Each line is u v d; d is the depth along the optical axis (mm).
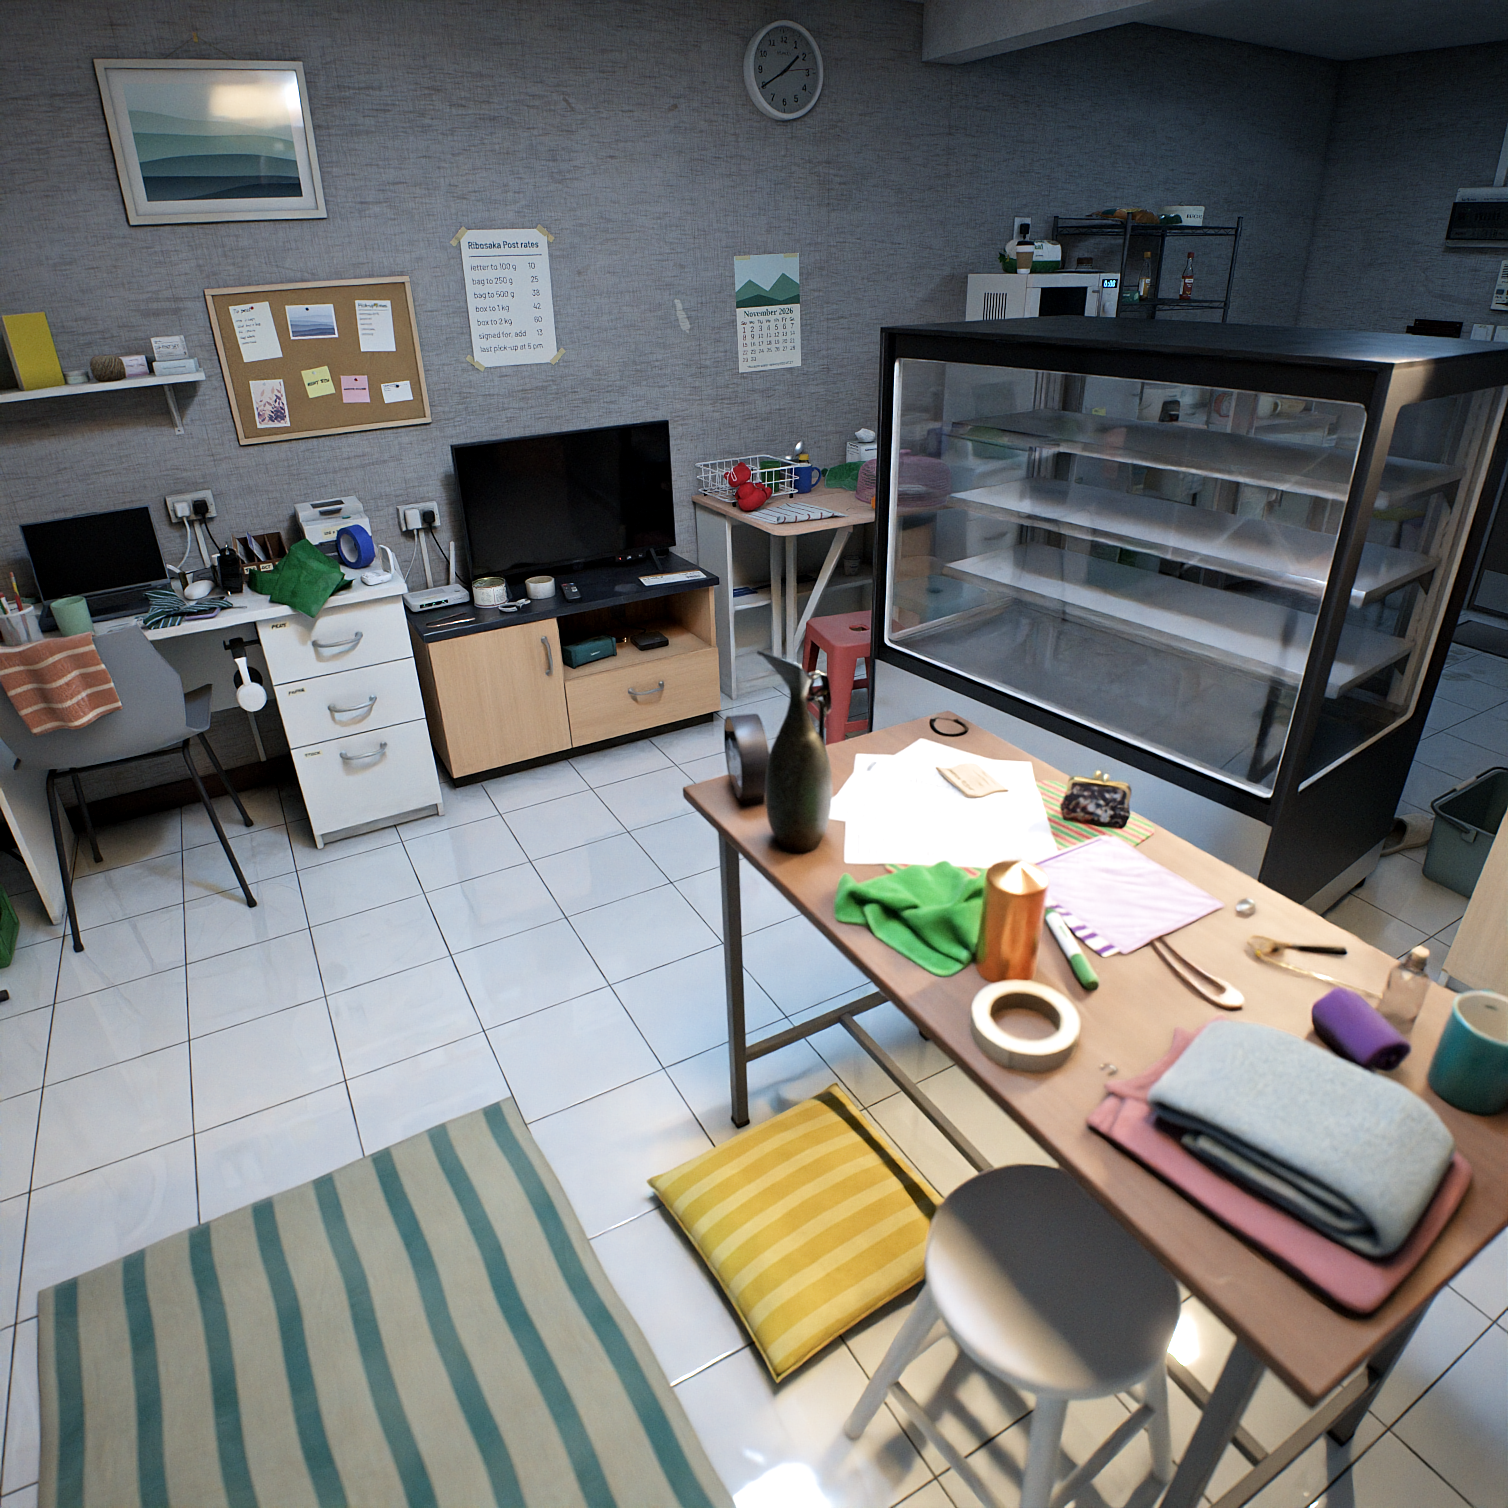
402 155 2587
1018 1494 1240
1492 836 2257
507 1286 1536
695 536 3529
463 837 2790
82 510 2559
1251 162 4101
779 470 3306
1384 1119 801
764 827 1409
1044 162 3593
